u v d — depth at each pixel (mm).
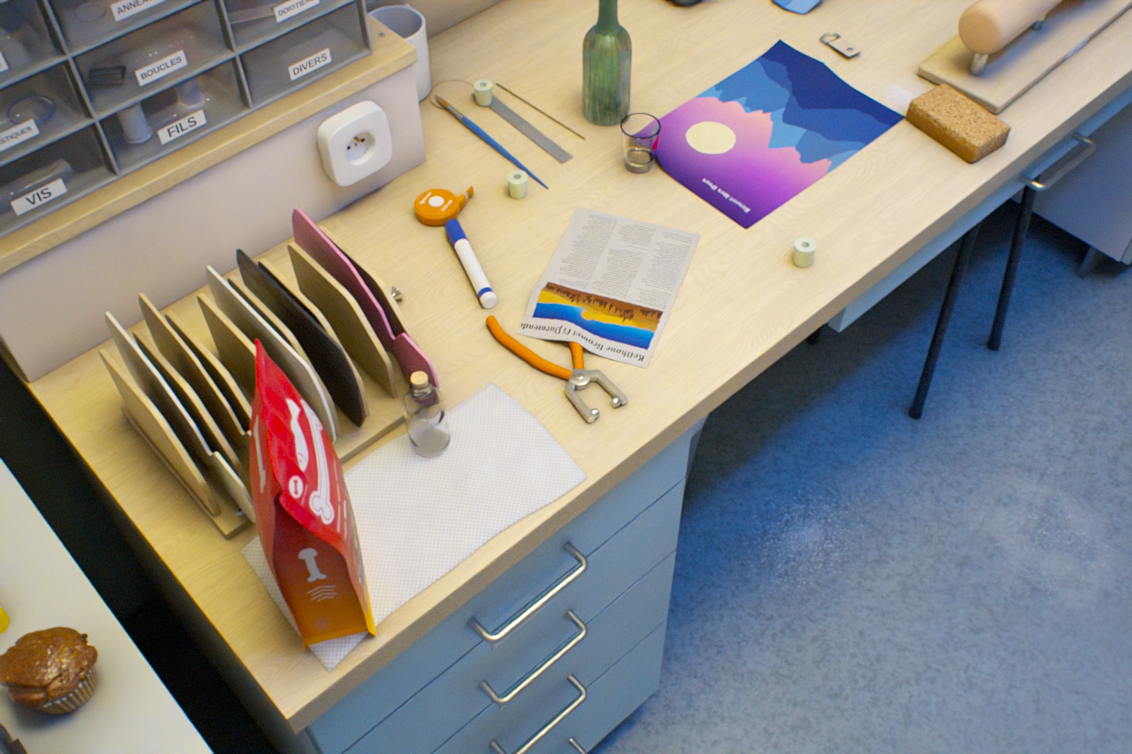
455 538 1021
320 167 1236
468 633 1118
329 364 1043
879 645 1885
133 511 1043
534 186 1319
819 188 1313
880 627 1905
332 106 1195
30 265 1057
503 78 1448
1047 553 1992
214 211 1170
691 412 1120
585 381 1122
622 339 1169
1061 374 2245
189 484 1039
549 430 1098
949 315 1993
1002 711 1812
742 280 1221
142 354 985
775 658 1871
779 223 1277
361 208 1297
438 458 1076
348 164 1233
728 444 2144
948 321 2004
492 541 1020
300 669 945
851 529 2025
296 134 1184
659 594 1466
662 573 1423
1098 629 1900
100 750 882
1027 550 1996
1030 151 1366
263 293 1084
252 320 1033
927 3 1546
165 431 966
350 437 1079
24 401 1424
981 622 1909
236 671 1358
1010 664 1862
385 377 1089
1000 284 2399
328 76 1190
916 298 2376
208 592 990
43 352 1127
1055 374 2245
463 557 1009
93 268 1108
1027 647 1880
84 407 1120
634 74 1451
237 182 1168
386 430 1091
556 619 1263
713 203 1297
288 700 928
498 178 1328
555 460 1074
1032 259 2445
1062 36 1469
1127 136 2145
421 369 1063
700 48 1485
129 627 1830
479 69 1460
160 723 895
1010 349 2286
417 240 1264
